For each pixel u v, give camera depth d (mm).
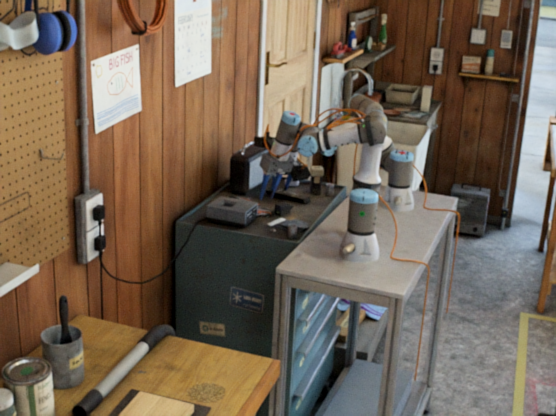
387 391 2326
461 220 5469
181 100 2645
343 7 4668
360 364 3259
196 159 2845
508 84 5382
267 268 2620
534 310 4377
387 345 2274
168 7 2446
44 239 1919
